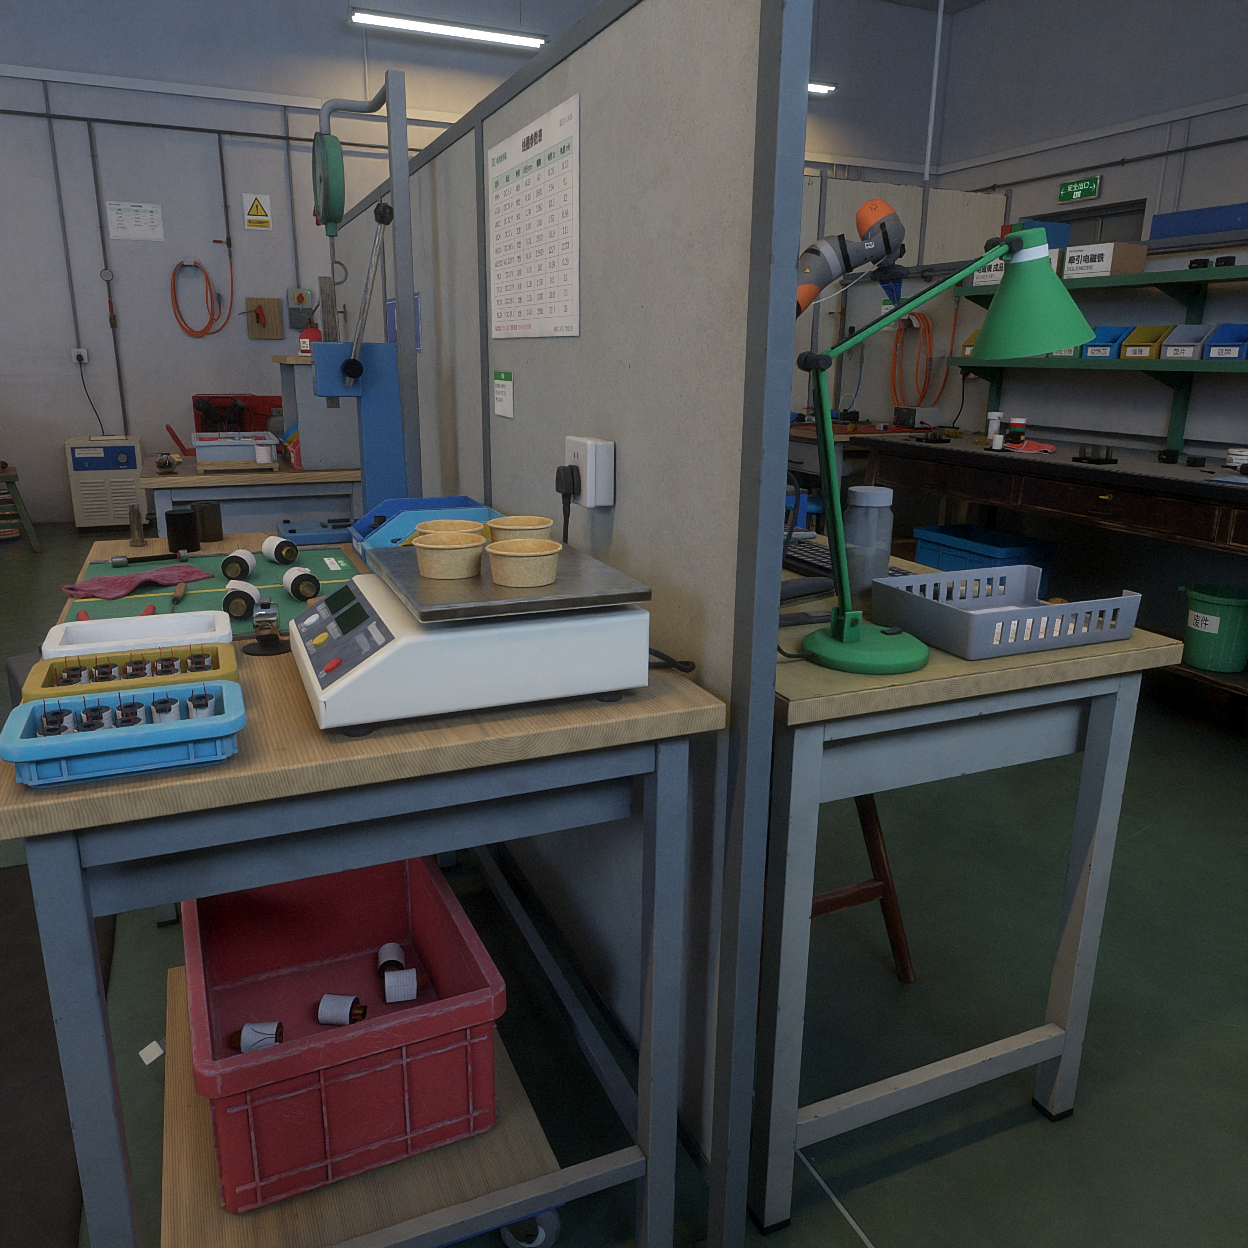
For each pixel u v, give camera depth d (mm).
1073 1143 1426
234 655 975
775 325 894
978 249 5291
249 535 1842
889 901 1755
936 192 5098
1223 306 3103
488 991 1175
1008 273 1135
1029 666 1165
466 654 901
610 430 1261
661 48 1037
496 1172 1176
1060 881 2141
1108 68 6733
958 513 4355
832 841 2303
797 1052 1210
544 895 1733
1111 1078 1556
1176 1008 1726
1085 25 6867
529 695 937
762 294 895
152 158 6047
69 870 801
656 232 1088
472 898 2042
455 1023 1152
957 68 8000
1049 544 3538
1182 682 3478
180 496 2567
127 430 6318
